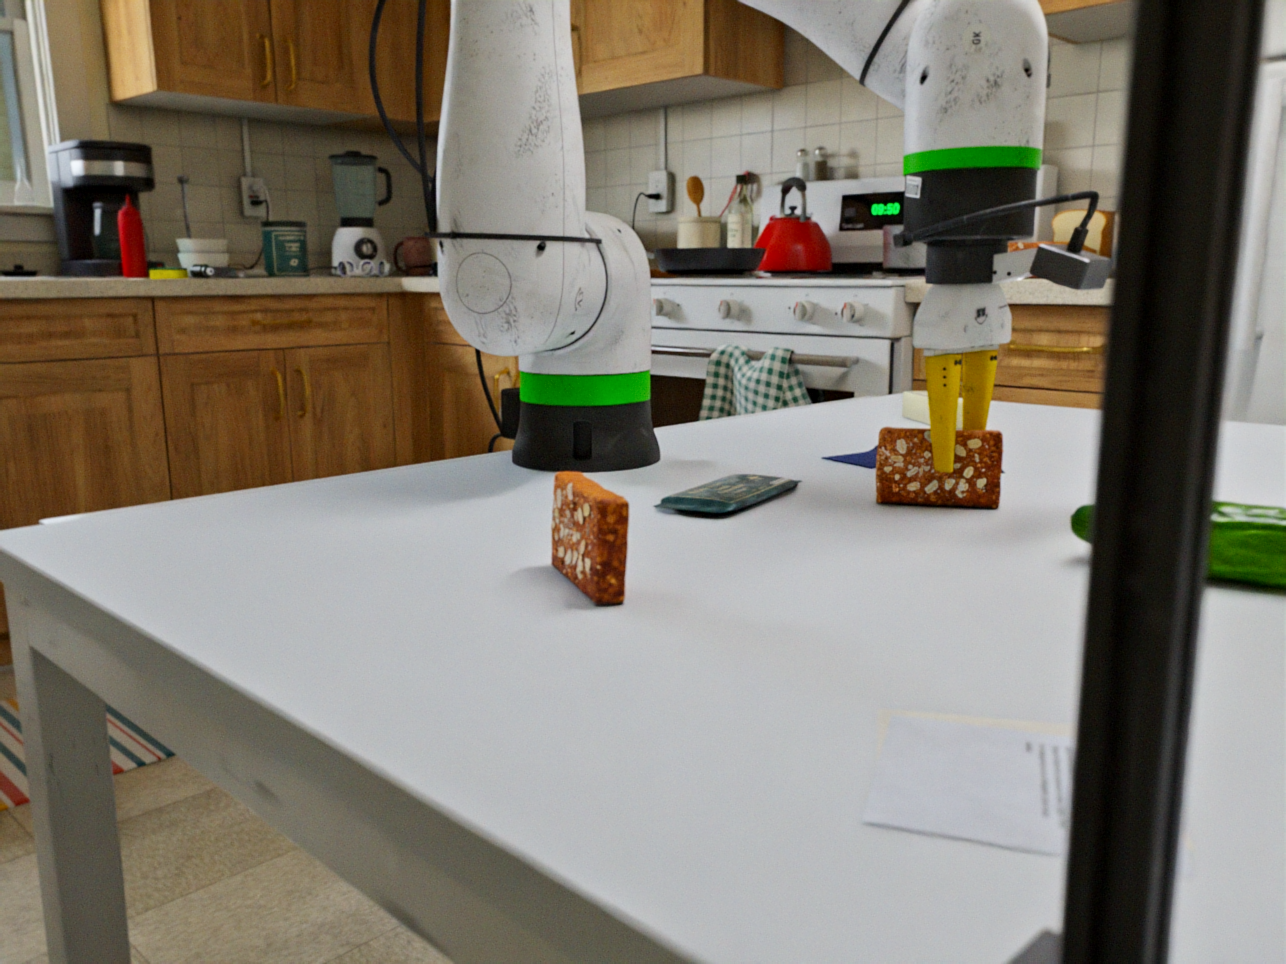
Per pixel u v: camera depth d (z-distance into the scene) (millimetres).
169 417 2718
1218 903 340
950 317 830
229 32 2972
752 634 588
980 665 541
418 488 985
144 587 681
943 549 764
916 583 682
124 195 2977
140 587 681
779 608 633
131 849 1786
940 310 837
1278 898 343
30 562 741
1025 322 1862
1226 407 1521
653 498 938
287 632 595
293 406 2953
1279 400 1474
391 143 3721
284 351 2913
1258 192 1403
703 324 2283
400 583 687
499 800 406
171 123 3197
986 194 807
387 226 3753
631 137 3246
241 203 3367
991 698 500
